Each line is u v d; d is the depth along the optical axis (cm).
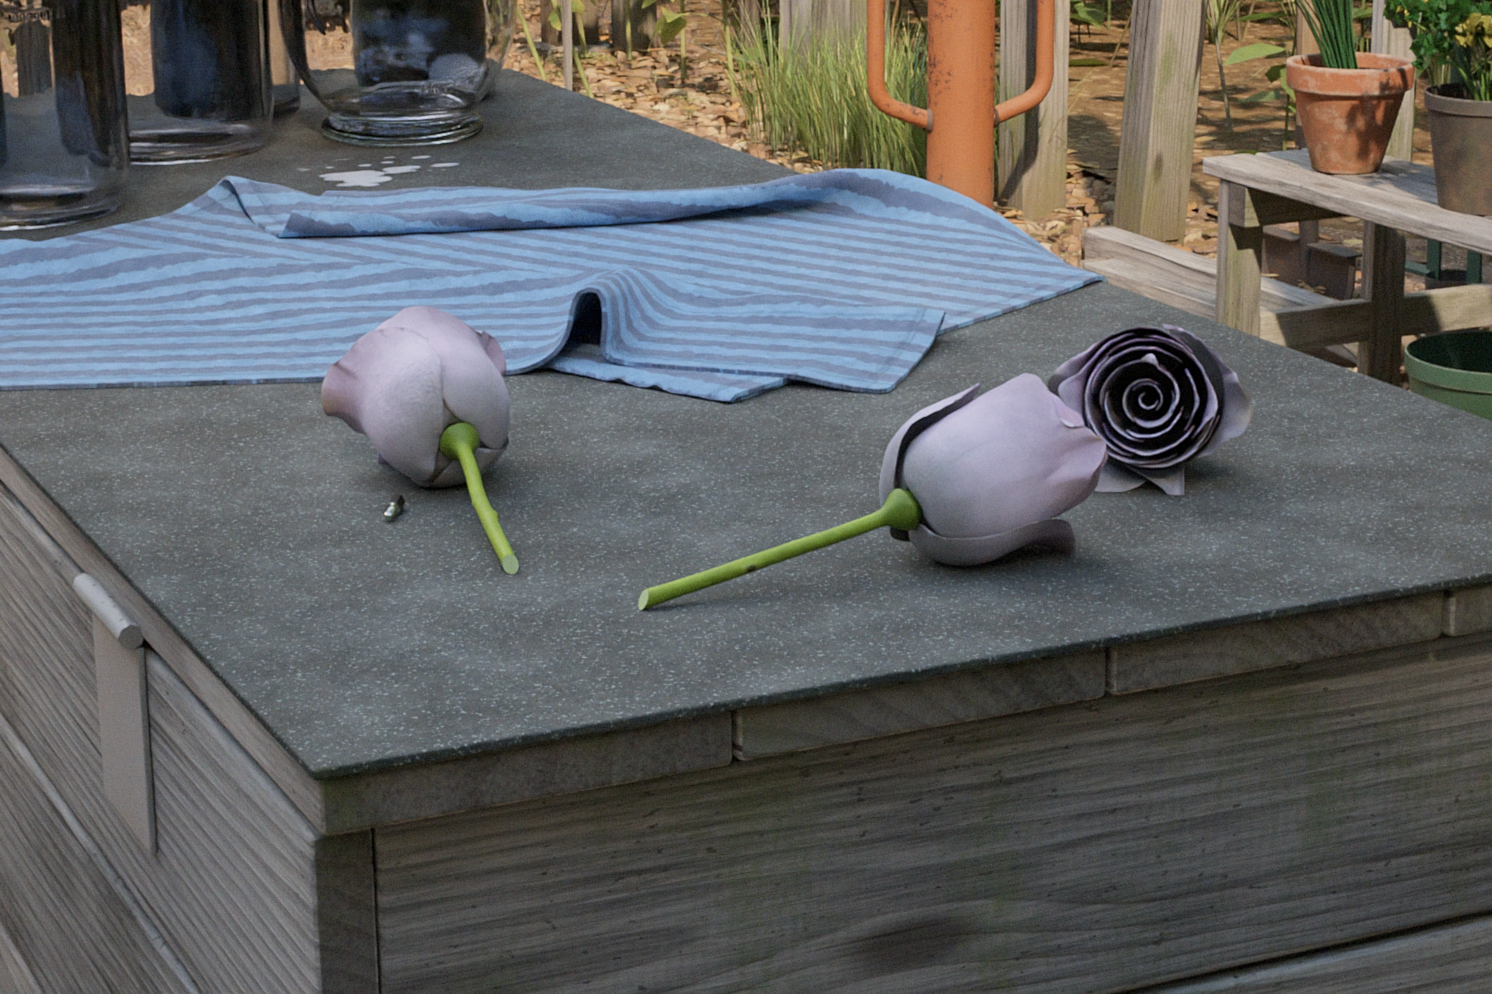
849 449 112.1
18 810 122.2
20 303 135.3
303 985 87.2
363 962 86.3
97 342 128.1
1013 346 127.0
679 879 90.0
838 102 481.8
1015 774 94.1
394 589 96.9
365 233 148.1
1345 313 340.3
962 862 94.0
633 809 88.7
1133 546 100.5
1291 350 125.9
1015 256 142.7
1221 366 105.8
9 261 140.3
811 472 109.2
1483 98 301.8
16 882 124.5
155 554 100.6
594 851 88.5
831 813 91.6
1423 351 317.5
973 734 93.1
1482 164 299.4
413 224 148.3
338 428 115.5
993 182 469.1
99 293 136.9
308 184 162.9
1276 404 117.7
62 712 112.3
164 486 108.2
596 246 145.9
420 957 87.0
